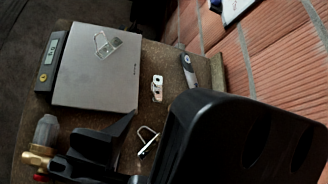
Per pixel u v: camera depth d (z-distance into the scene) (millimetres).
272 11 431
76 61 397
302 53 335
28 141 329
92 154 107
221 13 660
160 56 559
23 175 299
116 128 135
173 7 1342
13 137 921
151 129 453
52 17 1307
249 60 510
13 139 917
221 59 592
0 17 1092
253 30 503
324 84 276
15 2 1188
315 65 301
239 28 571
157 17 1800
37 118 354
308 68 318
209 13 792
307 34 323
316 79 296
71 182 95
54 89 355
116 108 402
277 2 413
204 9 845
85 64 404
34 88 371
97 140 100
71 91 370
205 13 830
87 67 404
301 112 321
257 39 484
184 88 556
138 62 467
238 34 575
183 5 1137
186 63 557
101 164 103
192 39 923
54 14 1324
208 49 757
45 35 1235
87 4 1497
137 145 436
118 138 127
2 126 906
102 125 416
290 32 375
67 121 384
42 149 286
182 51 607
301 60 337
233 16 583
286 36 383
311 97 303
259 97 451
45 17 1279
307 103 310
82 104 372
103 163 104
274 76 411
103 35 413
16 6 1184
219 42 689
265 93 433
